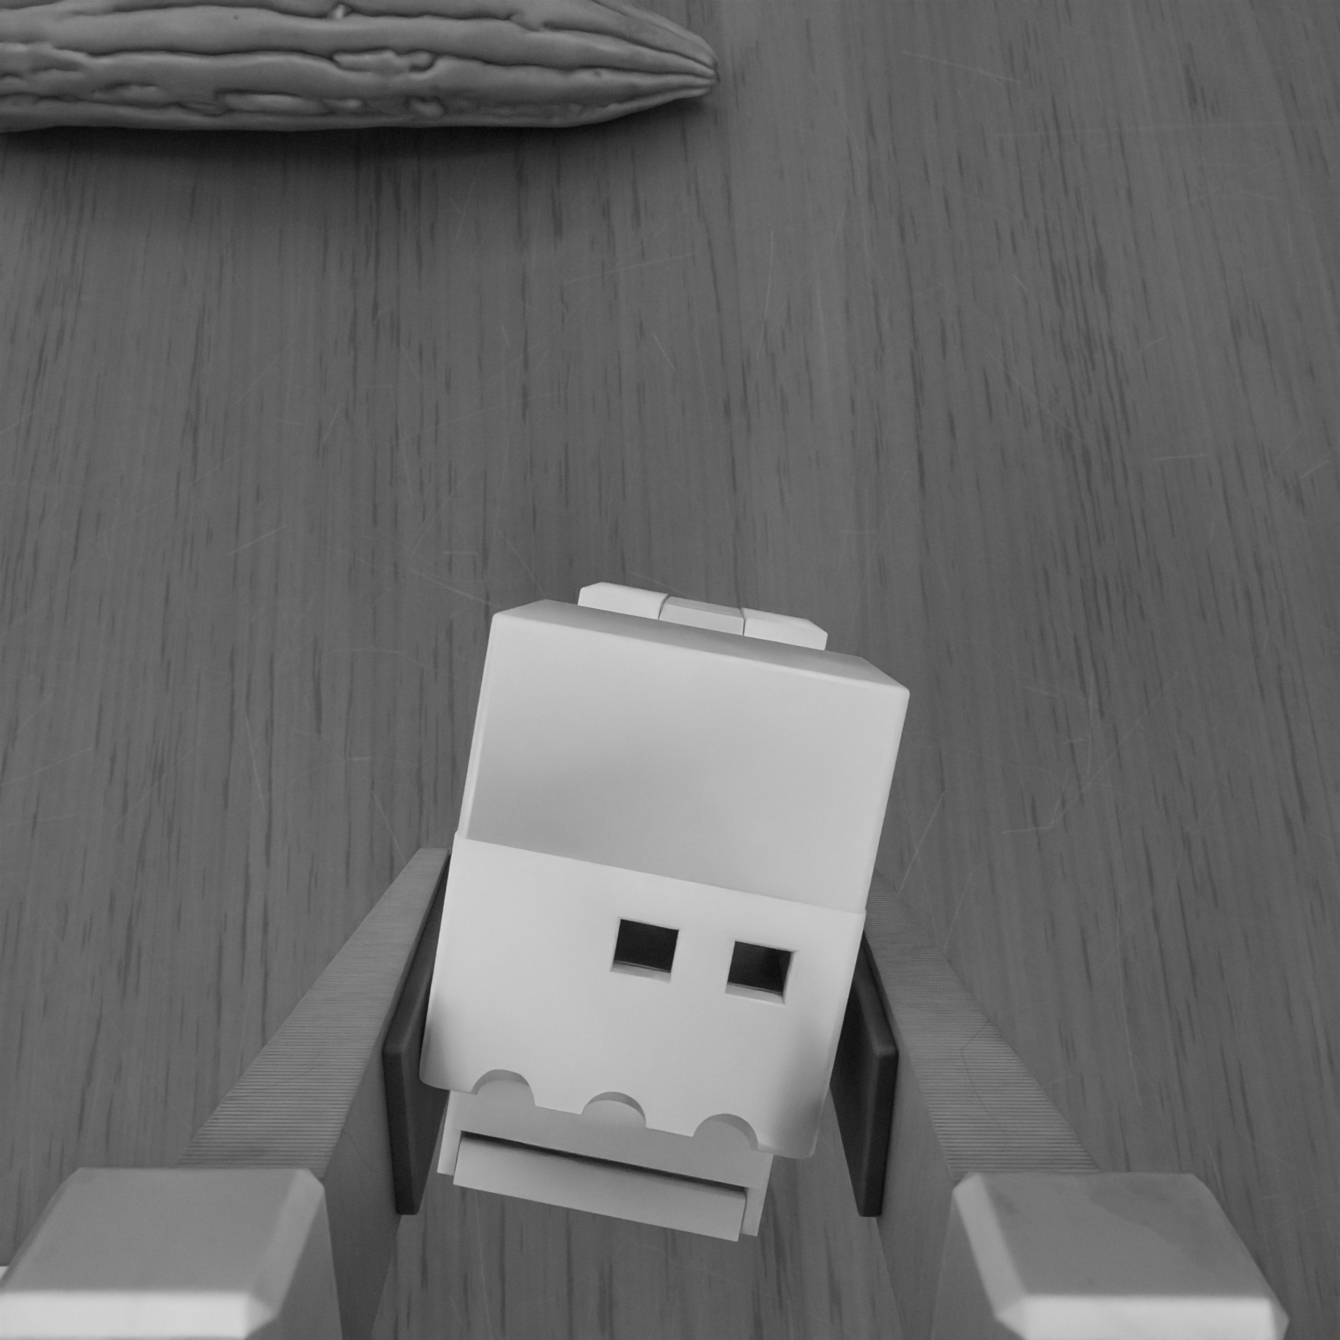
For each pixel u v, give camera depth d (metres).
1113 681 0.212
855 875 0.088
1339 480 0.221
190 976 0.203
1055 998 0.197
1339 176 0.239
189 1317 0.059
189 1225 0.064
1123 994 0.197
